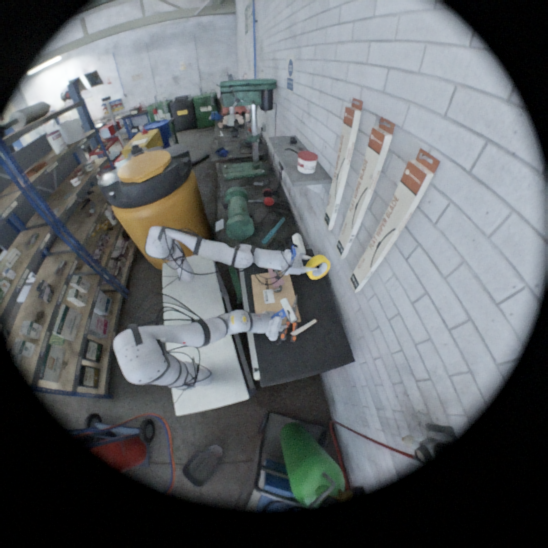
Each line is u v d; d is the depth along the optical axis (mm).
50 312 893
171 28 3996
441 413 309
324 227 1074
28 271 776
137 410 1136
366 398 698
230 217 1272
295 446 621
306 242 1435
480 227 268
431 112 328
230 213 1289
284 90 1342
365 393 710
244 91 1448
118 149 5221
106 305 1615
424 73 308
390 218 498
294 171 934
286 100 1345
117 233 1923
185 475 794
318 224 1156
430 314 402
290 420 1080
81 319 1208
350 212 722
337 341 796
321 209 1080
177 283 1201
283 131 1584
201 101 5269
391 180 515
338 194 808
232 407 1241
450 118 287
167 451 939
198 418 1159
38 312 875
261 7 1438
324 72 735
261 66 1976
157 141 3324
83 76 4123
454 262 334
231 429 1114
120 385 1261
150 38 4039
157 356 313
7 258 736
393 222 488
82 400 1083
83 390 1067
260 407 1245
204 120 5736
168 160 1508
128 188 1331
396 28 322
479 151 245
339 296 971
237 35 4215
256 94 1482
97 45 3647
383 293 608
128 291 1945
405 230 487
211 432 1088
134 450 786
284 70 1241
